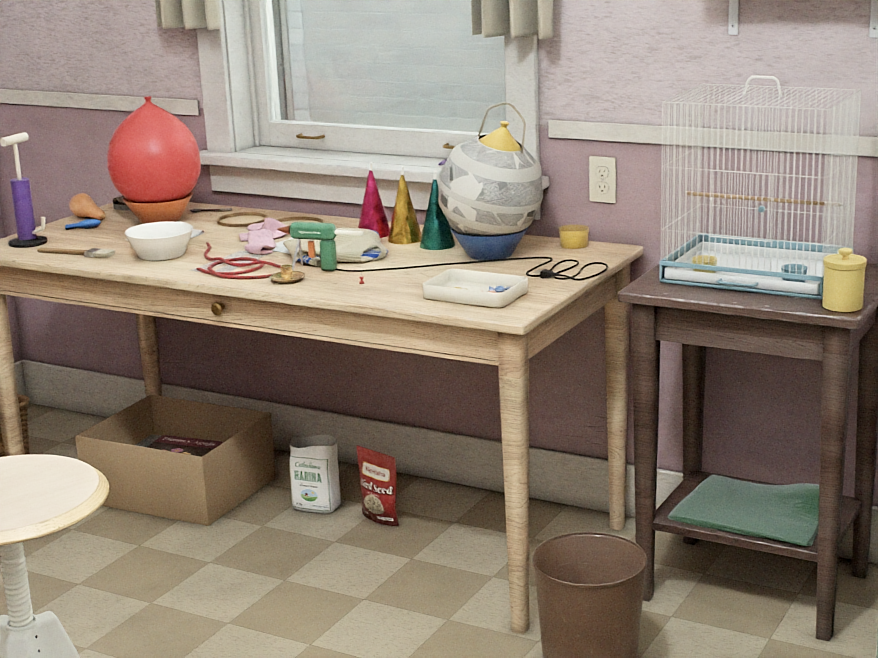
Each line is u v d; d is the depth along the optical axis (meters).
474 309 3.117
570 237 3.551
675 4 3.377
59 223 4.019
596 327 3.726
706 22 3.354
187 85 4.135
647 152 3.518
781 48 3.289
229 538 3.805
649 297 3.131
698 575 3.514
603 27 3.479
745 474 3.645
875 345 3.279
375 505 3.830
